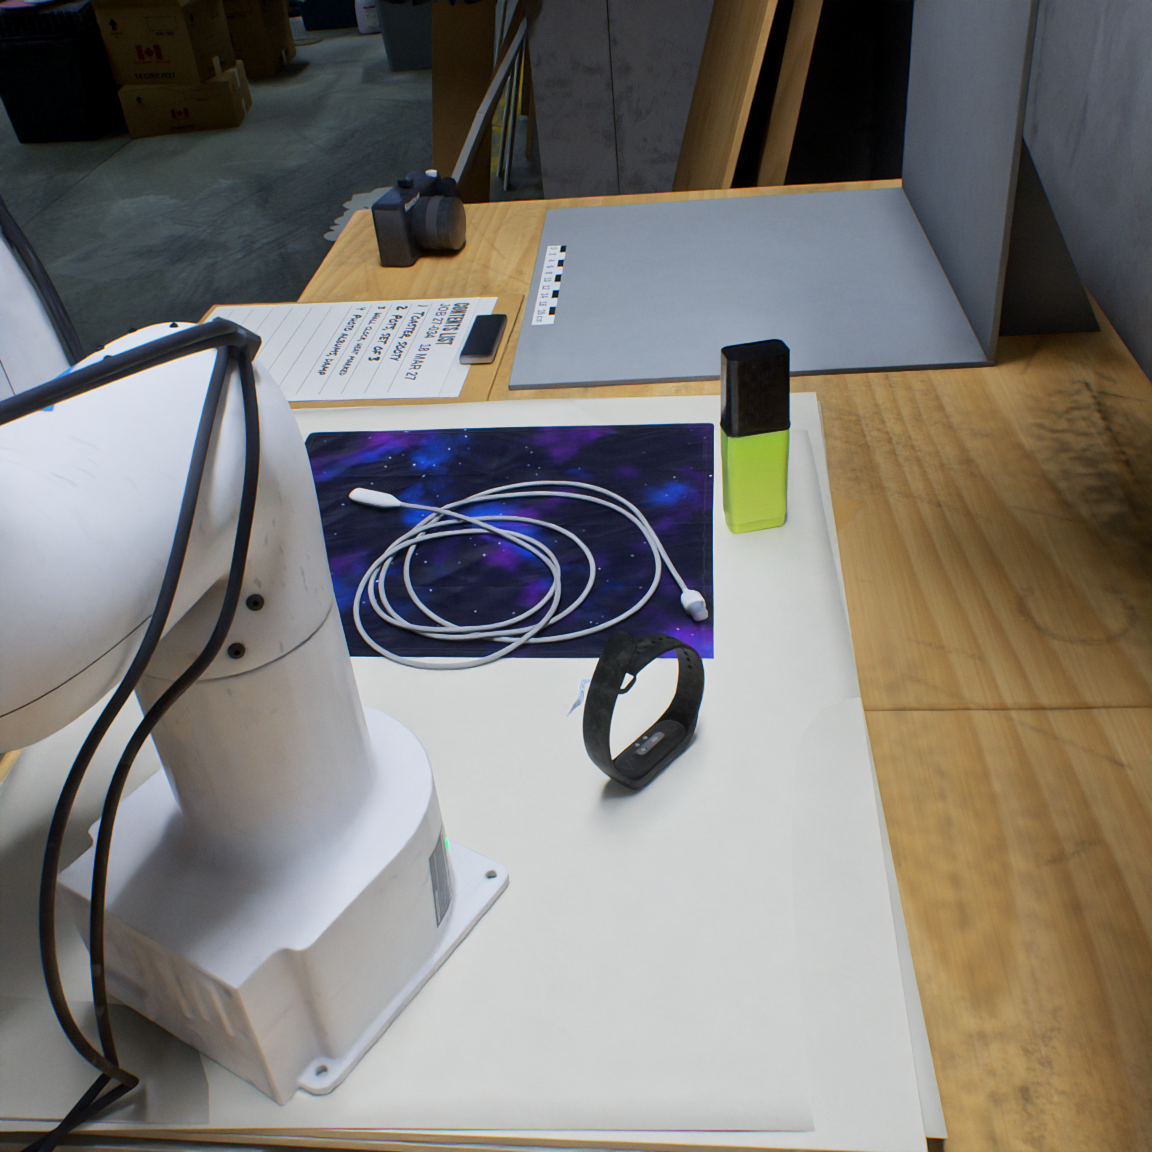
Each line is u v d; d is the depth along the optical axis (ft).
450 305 3.902
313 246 12.779
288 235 13.125
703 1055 1.585
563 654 2.279
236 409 1.279
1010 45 2.950
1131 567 2.522
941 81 3.724
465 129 9.449
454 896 1.799
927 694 2.259
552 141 8.363
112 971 1.658
